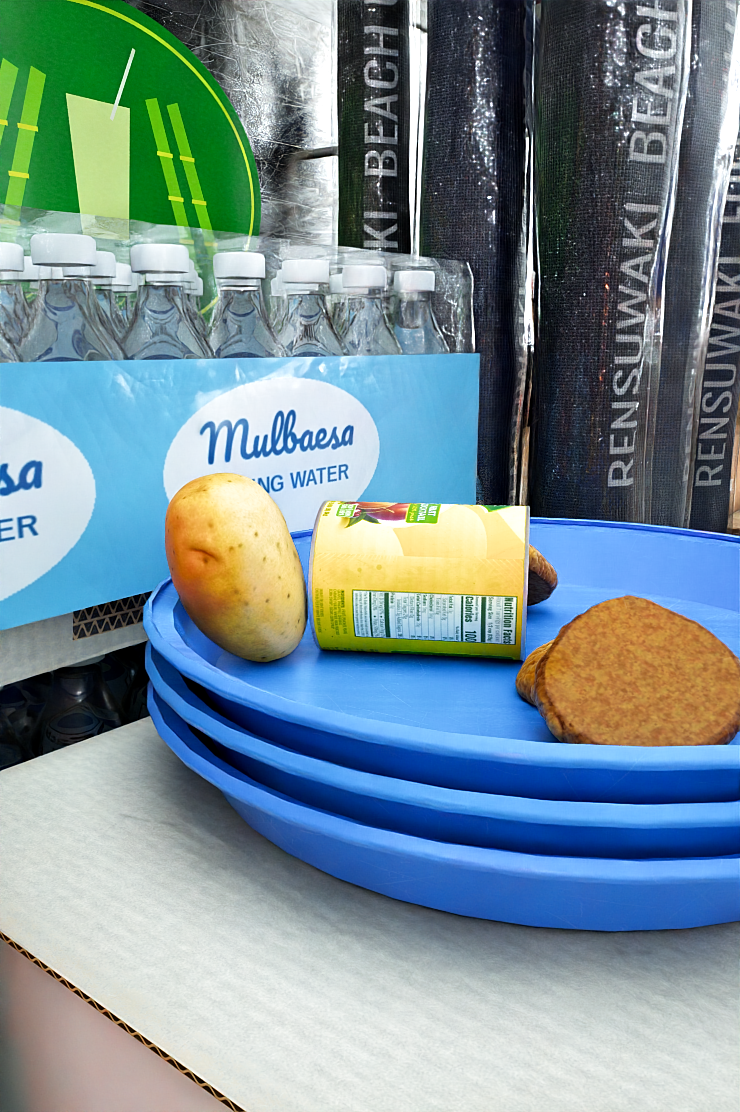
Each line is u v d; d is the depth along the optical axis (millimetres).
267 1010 280
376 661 463
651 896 300
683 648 365
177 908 330
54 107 750
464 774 299
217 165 891
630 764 271
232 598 419
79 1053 309
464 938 314
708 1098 247
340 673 446
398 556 440
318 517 457
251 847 370
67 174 767
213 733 335
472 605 434
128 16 793
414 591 437
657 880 279
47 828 385
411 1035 270
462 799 283
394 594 439
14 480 429
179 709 355
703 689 351
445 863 289
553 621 529
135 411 479
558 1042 267
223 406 527
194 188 873
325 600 445
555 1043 267
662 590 580
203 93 867
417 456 687
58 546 453
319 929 318
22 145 732
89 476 462
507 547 434
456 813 299
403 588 438
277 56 935
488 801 281
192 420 510
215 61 873
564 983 292
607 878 279
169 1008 281
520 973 296
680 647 366
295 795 342
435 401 696
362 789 295
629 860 290
